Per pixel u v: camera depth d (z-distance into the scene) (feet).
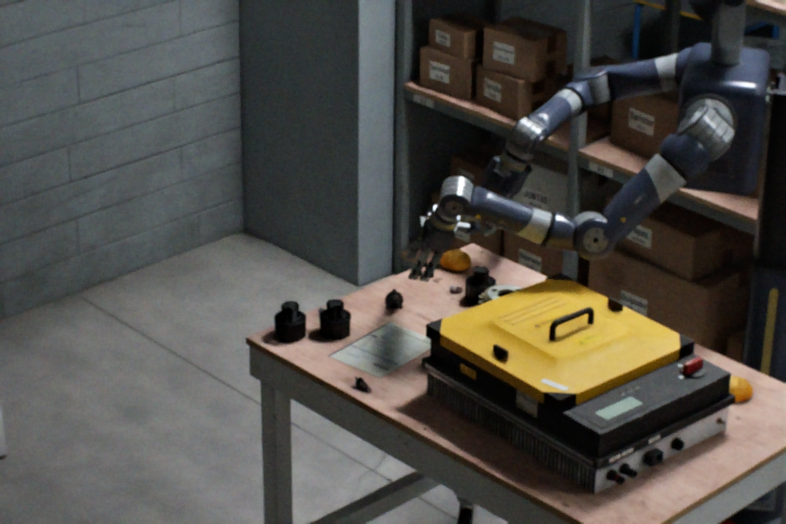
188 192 20.549
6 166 18.671
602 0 24.594
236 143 20.817
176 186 20.394
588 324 12.391
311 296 19.867
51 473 16.606
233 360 18.571
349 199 19.731
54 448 16.995
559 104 14.307
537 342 12.155
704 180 13.393
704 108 12.861
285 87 19.971
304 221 20.438
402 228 20.030
